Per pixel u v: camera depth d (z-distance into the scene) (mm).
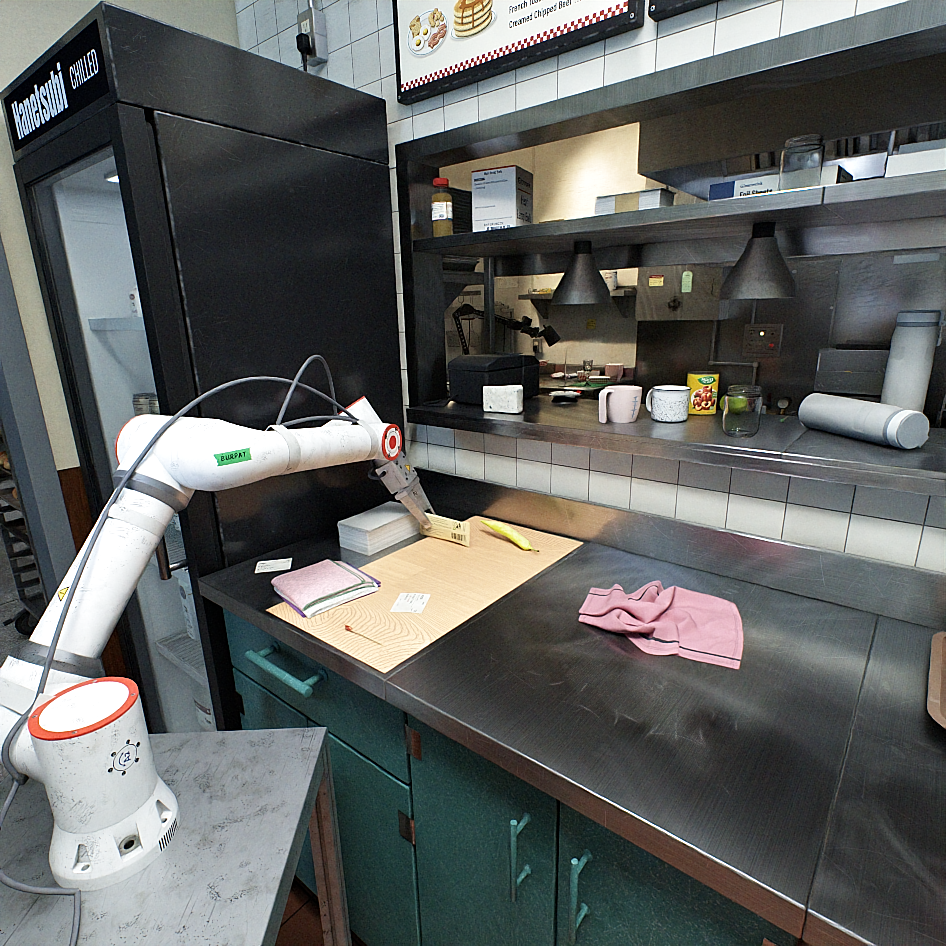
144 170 1062
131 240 1097
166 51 1058
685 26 1051
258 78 1197
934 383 3372
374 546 1364
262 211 1250
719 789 676
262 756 911
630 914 732
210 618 1310
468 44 1292
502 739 763
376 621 1060
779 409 3921
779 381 3881
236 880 711
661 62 1090
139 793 730
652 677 883
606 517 1352
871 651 935
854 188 954
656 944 717
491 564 1287
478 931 958
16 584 2721
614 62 1142
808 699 825
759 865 583
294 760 901
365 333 1525
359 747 1062
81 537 1710
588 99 1189
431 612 1087
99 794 691
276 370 1339
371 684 917
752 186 1206
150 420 928
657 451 1214
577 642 980
